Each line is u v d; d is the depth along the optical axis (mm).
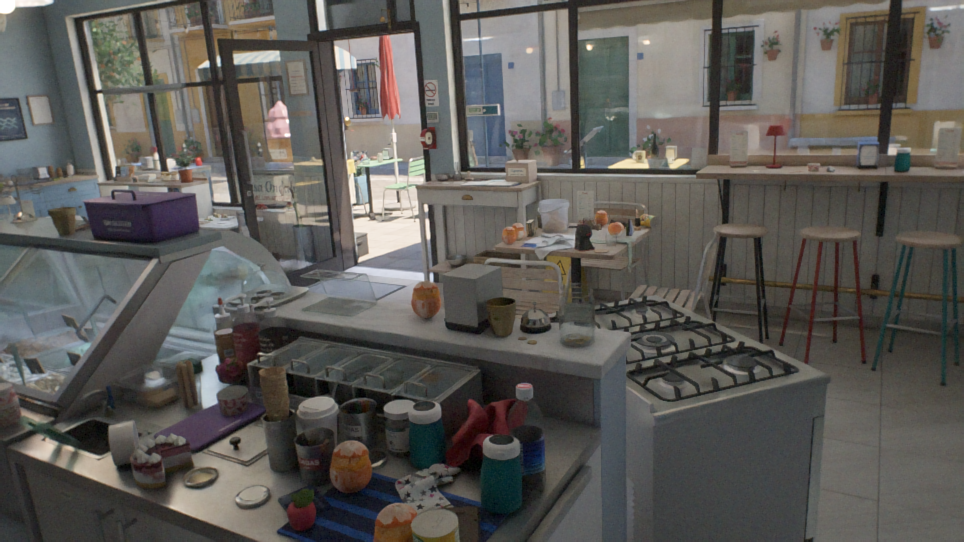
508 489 1296
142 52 7425
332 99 6412
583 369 1598
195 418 1762
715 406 1931
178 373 1803
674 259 5052
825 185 4440
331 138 6442
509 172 5362
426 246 5716
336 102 6462
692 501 1991
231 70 5344
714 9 4591
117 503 1554
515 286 3625
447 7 5489
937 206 4175
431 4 5485
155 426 1756
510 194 5183
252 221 5643
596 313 2730
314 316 2028
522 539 1276
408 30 5644
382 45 9375
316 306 2121
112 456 1533
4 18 7381
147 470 1466
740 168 4504
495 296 1851
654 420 1869
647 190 5018
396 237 8082
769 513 2109
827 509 2722
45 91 8001
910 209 4247
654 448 1898
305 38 6181
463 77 5668
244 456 1571
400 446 1531
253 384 1856
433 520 1137
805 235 3948
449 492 1399
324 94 6299
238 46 5383
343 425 1576
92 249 2194
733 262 4849
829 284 4582
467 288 1782
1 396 1759
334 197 6474
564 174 5347
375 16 6100
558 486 1412
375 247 7642
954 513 2655
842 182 4388
